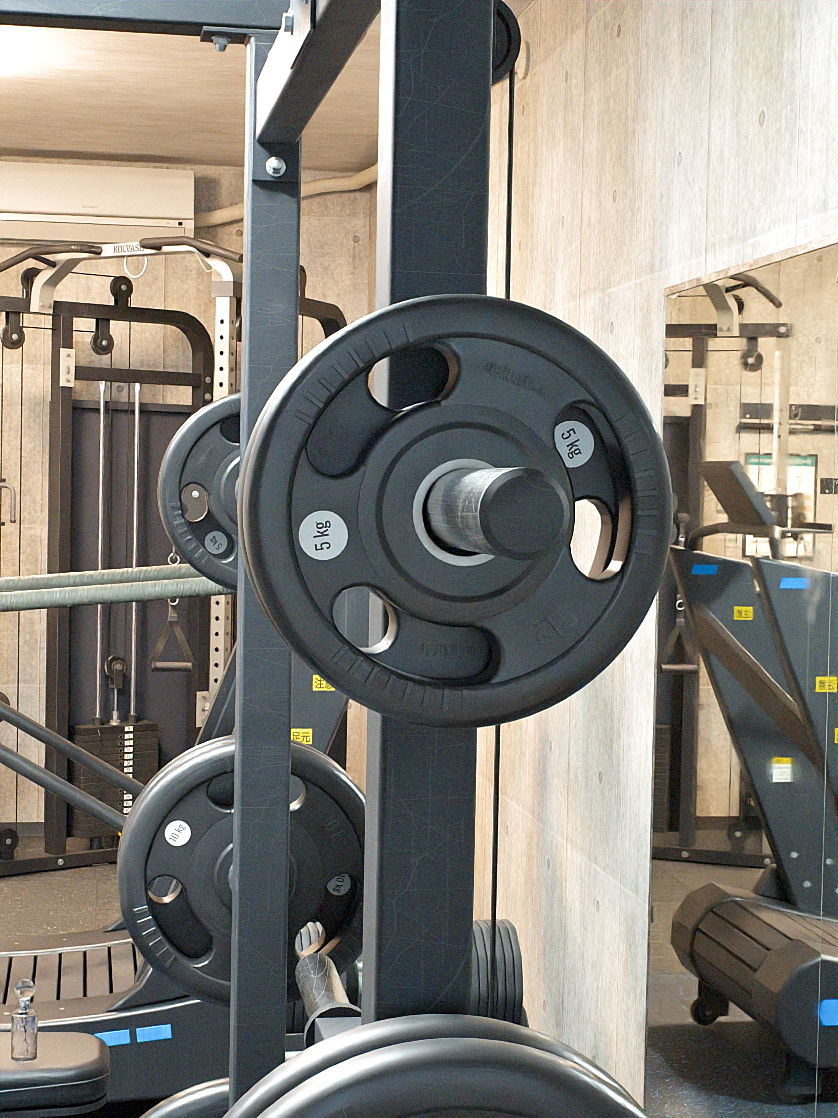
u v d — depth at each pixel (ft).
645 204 13.262
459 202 4.156
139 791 16.426
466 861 4.218
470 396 3.831
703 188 12.017
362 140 23.714
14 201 24.754
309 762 8.275
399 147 4.130
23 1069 10.770
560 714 15.416
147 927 8.187
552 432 3.864
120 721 24.225
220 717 16.498
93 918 21.182
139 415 24.245
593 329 14.576
